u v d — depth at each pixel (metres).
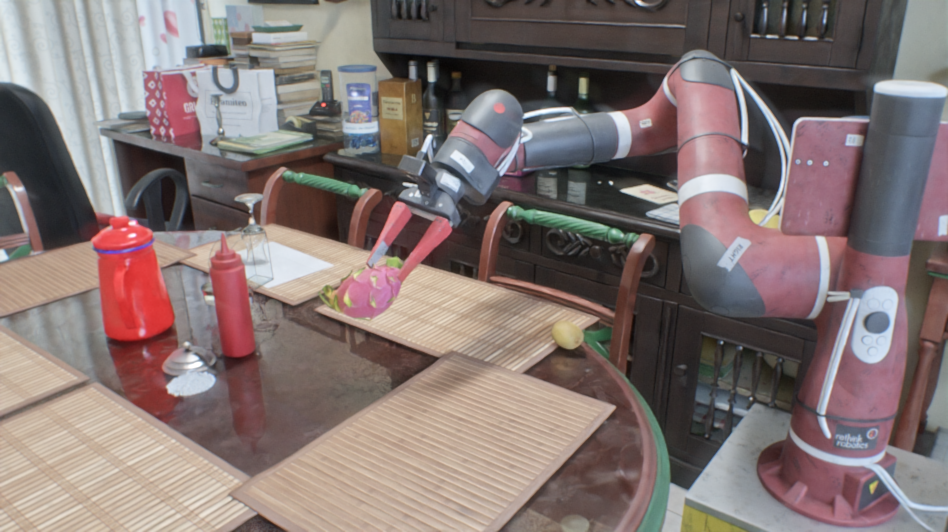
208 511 0.840
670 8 1.812
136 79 3.257
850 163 0.951
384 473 0.908
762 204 1.952
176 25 3.344
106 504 0.850
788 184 0.976
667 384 1.966
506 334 1.270
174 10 3.320
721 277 1.038
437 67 2.612
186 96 2.942
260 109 2.838
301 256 1.631
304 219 2.789
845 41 1.581
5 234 2.486
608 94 2.302
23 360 1.177
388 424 1.010
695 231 1.087
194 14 3.429
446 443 0.968
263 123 2.896
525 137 1.220
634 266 1.504
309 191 2.776
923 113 0.867
